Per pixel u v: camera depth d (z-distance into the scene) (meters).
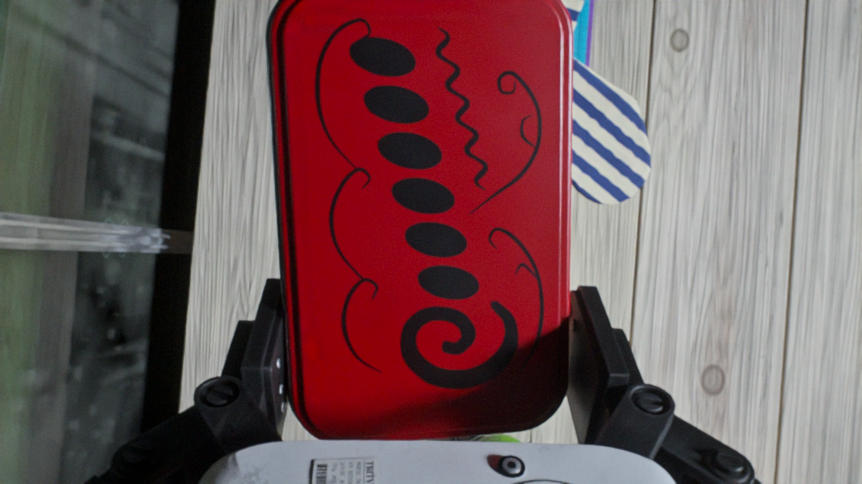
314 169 0.181
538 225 0.190
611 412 0.175
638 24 0.657
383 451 0.146
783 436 0.638
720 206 0.647
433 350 0.193
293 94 0.177
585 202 0.655
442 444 0.149
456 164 0.185
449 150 0.184
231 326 0.671
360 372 0.192
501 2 0.179
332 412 0.193
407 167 0.183
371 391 0.193
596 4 0.660
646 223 0.651
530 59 0.182
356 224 0.185
